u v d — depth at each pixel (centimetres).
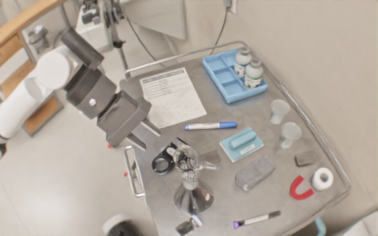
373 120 35.6
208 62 74.8
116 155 159.1
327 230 59.0
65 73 32.4
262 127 58.1
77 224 124.5
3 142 34.0
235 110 62.1
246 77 62.6
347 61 39.0
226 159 53.1
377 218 33.5
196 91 67.4
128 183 144.9
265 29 66.6
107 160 156.6
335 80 44.8
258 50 76.0
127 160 58.7
